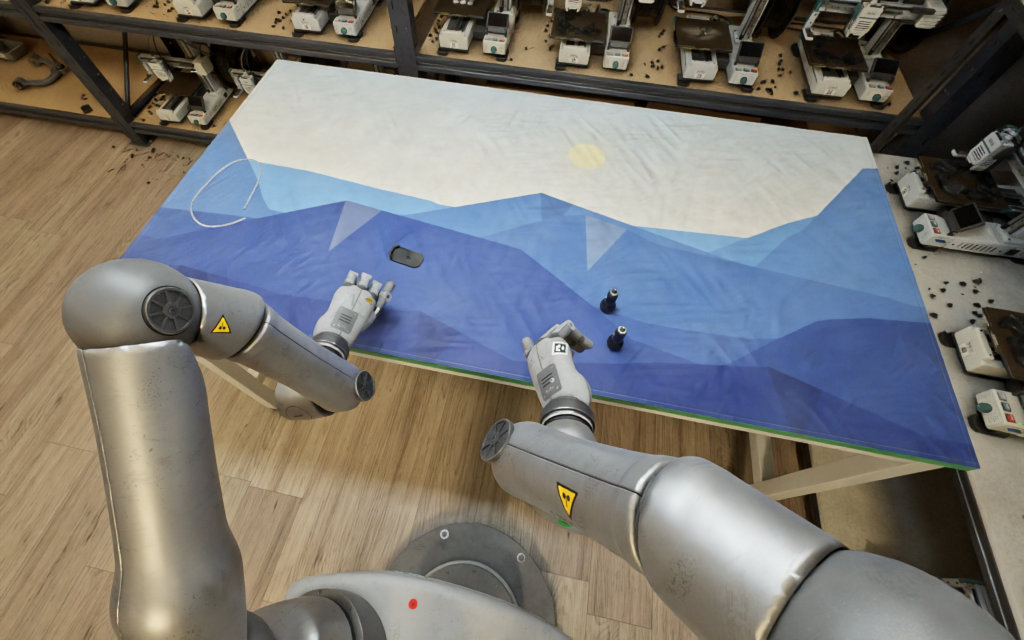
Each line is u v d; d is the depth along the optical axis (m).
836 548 0.193
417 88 1.235
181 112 2.132
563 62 1.512
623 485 0.259
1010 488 0.896
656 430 1.546
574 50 1.469
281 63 1.289
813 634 0.164
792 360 0.824
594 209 1.011
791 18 1.467
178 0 1.597
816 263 0.940
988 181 1.202
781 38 1.638
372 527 1.382
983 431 0.951
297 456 1.488
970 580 1.062
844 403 0.783
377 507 1.411
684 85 1.476
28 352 1.671
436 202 1.017
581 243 0.960
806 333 0.854
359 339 0.837
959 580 1.086
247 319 0.439
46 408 1.563
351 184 1.044
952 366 1.031
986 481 0.902
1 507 1.399
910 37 1.451
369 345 0.831
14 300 1.786
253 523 1.384
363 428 1.538
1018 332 0.966
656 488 0.236
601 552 1.353
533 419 1.561
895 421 0.767
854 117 1.431
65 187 2.107
